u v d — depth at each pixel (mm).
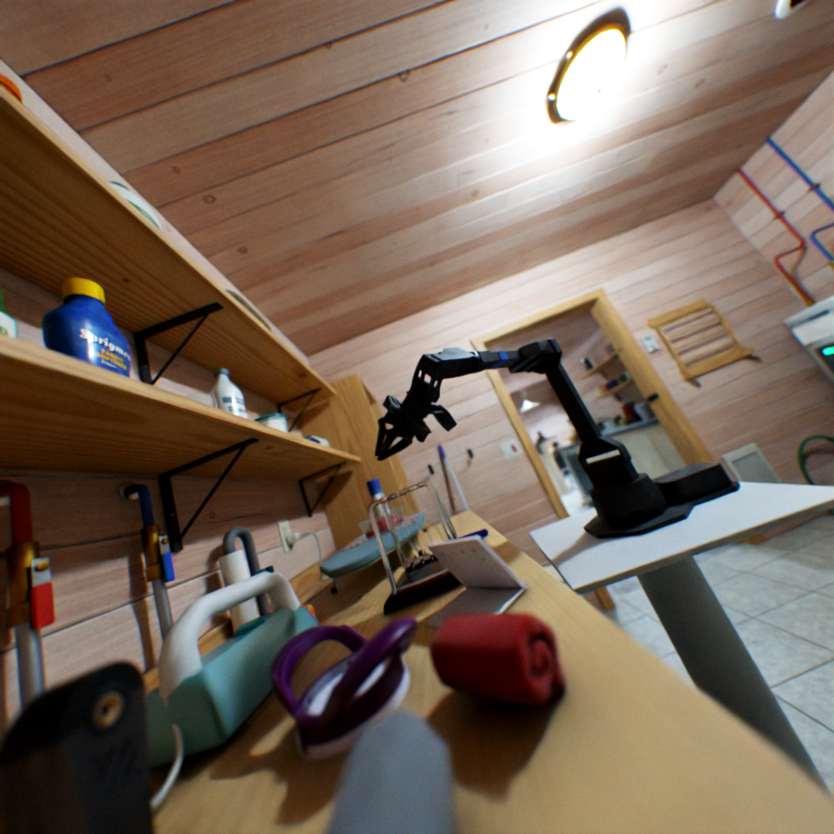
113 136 888
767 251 2249
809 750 837
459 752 192
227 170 1066
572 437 3996
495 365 645
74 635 436
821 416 1994
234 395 827
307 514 1298
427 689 265
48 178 449
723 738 143
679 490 609
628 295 2283
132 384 387
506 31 1005
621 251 2375
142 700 211
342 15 840
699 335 2175
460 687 220
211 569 709
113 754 185
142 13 721
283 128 1018
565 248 2324
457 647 222
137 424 453
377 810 119
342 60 922
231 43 813
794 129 1904
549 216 1917
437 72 1036
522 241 2044
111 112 844
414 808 122
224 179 1087
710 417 2037
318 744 239
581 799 142
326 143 1104
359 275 1767
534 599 345
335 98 999
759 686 527
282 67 888
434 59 1003
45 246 524
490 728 200
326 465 1269
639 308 2253
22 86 733
